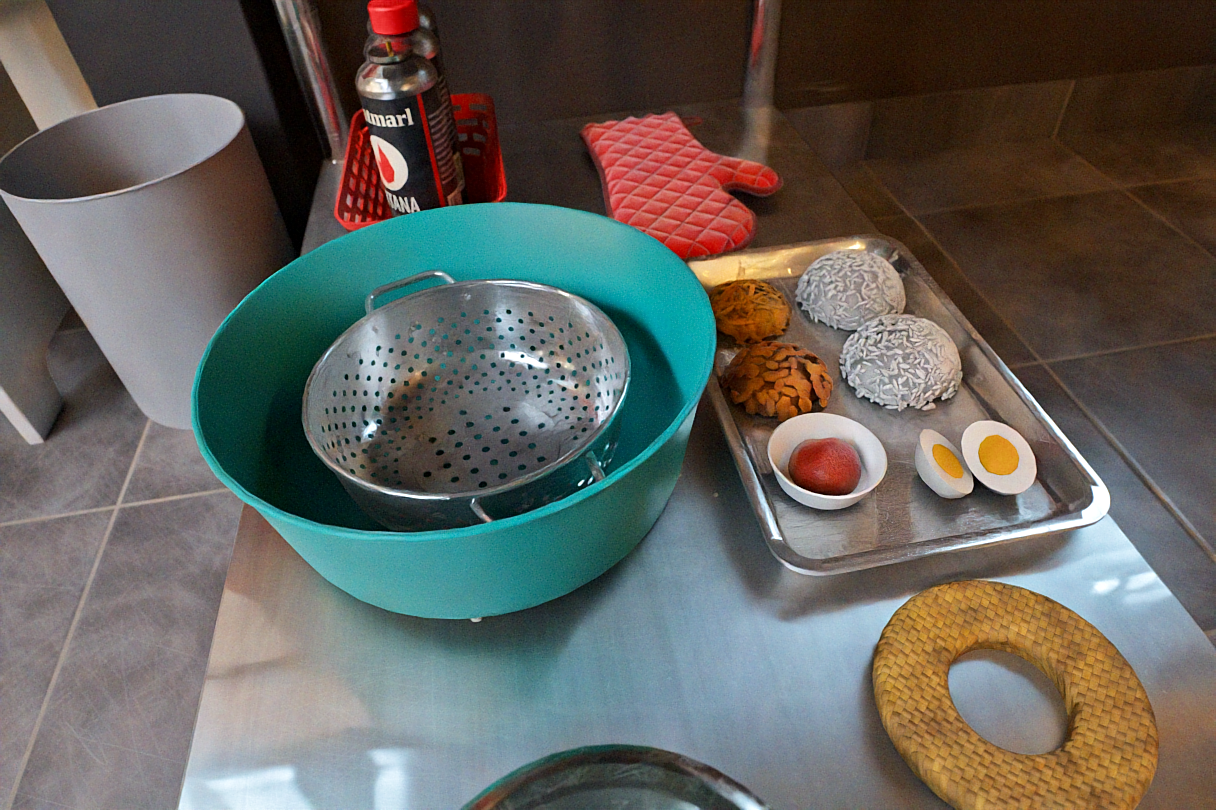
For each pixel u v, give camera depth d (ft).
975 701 1.282
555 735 1.280
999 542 1.433
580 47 3.439
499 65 3.434
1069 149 4.054
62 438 2.827
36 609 2.285
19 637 2.217
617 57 3.496
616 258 1.742
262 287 1.590
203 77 2.812
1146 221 3.512
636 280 1.725
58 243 2.269
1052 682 1.297
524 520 1.113
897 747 1.212
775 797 1.190
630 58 3.509
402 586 1.255
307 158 3.267
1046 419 1.644
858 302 1.956
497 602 1.319
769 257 2.172
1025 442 1.573
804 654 1.361
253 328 1.573
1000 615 1.346
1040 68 3.874
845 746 1.241
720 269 2.166
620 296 1.790
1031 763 1.165
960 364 1.783
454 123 2.572
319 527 1.119
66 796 1.879
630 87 3.603
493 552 1.177
